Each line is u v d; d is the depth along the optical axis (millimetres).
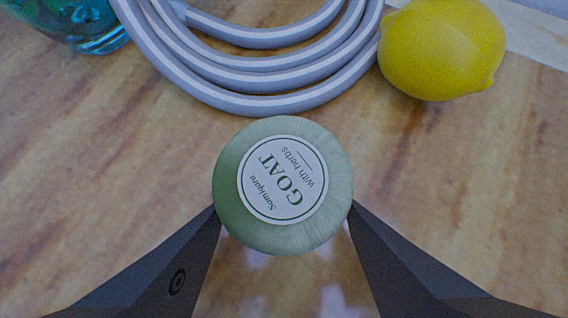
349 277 106
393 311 68
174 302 65
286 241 75
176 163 127
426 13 96
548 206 115
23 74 149
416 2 101
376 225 79
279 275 107
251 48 150
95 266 110
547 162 123
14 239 115
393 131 131
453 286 53
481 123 132
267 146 85
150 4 121
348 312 102
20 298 106
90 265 110
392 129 131
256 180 81
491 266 107
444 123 132
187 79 117
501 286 104
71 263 110
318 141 87
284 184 80
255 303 103
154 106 139
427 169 123
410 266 59
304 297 104
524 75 142
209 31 145
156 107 139
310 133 88
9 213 119
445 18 92
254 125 90
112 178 124
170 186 122
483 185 120
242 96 123
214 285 106
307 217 78
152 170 126
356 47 136
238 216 78
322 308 102
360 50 140
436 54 97
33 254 112
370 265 81
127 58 152
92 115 138
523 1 308
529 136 128
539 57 148
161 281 58
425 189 119
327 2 148
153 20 118
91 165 127
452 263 107
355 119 134
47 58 153
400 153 126
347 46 134
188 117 136
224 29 141
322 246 111
